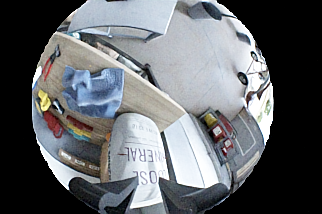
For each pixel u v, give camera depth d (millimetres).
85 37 498
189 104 1654
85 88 225
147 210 220
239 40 683
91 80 222
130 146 202
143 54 966
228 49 916
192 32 796
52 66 128
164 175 184
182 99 1538
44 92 158
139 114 350
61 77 176
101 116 269
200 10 361
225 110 2160
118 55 721
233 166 1694
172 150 464
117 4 129
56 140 253
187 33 811
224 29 647
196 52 999
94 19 149
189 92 1458
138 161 178
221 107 1984
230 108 2180
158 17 202
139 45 882
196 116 1974
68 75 174
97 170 336
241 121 2461
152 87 291
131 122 269
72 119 295
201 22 665
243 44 717
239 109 2517
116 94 258
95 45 586
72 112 285
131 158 178
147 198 130
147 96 300
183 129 854
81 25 140
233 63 1109
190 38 859
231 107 2158
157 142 267
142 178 146
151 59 1023
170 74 1197
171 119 403
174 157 427
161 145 276
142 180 142
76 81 179
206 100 1668
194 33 804
